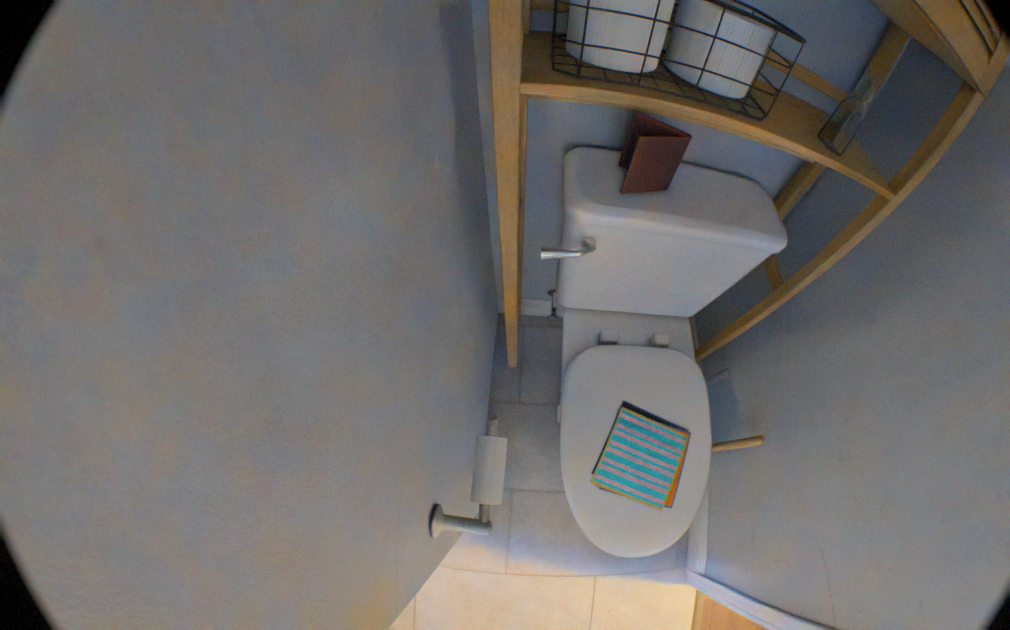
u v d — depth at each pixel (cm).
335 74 12.5
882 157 30.8
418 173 27.7
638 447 62.8
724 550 69.9
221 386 8.6
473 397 74.5
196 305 7.4
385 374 24.5
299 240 13.0
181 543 5.1
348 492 17.9
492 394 113.1
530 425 108.6
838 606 25.1
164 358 6.0
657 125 41.7
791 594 38.9
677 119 48.4
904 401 28.0
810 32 24.6
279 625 8.3
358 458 19.7
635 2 20.5
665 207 48.1
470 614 79.0
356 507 18.7
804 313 57.9
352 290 18.7
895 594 14.4
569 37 28.2
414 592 29.2
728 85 26.4
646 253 56.1
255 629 6.7
